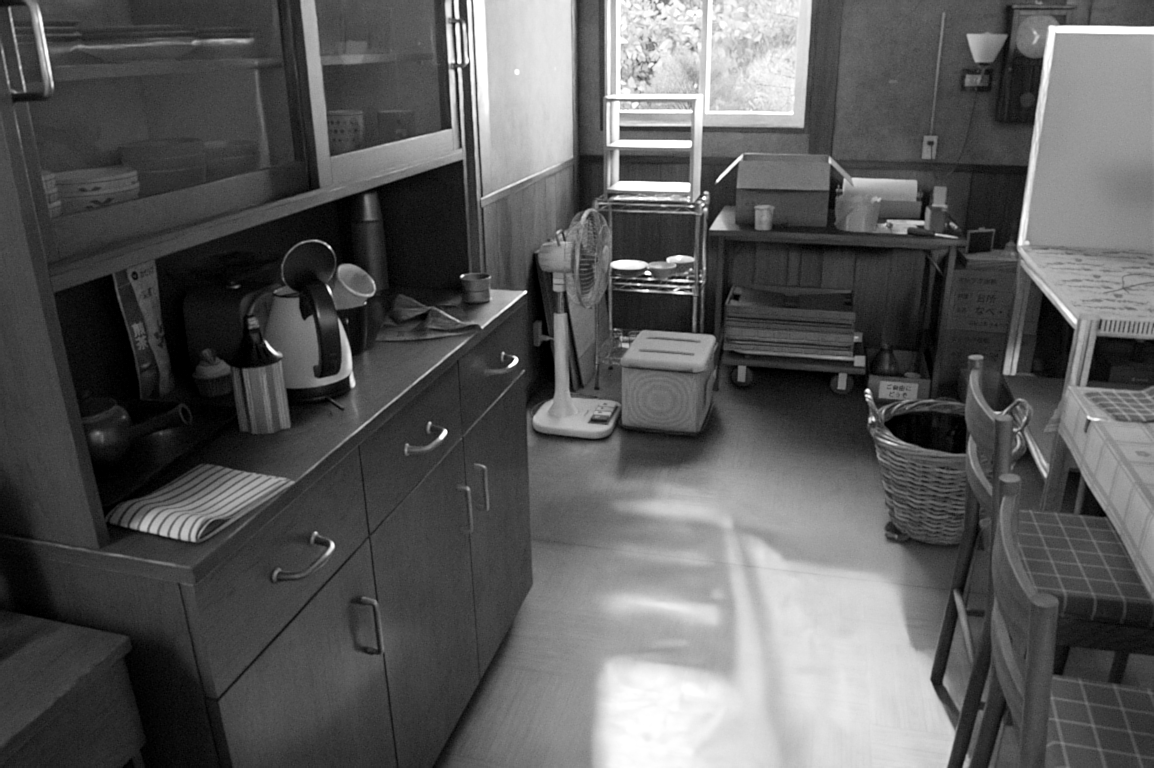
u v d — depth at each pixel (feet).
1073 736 4.260
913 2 12.455
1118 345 12.751
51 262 3.231
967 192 13.168
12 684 3.120
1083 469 5.939
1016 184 12.951
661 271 12.472
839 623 7.829
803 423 11.994
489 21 10.206
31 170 3.106
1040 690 3.503
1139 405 6.091
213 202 4.110
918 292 13.871
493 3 10.278
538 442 11.536
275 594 3.985
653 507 9.873
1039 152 10.600
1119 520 5.219
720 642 7.613
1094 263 10.036
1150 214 10.506
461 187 6.855
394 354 5.677
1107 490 5.463
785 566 8.711
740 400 12.800
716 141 13.850
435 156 6.282
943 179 13.192
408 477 5.286
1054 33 10.054
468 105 9.908
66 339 4.607
